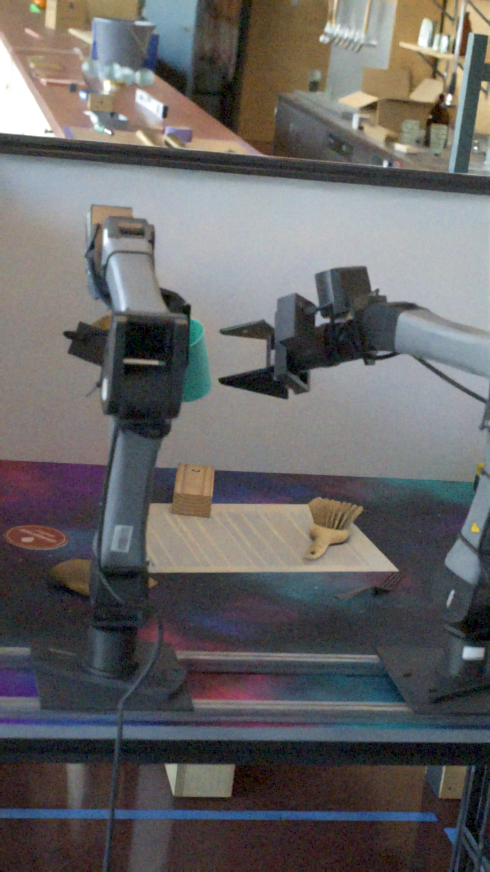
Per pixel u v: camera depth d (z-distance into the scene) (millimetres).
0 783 3575
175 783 3585
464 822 3198
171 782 3632
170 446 2891
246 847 3438
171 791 3626
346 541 2644
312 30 15421
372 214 2832
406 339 2092
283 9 15311
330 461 2959
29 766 3661
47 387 2815
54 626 2199
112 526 1942
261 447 2925
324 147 9340
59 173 2707
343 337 2185
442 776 3713
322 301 2198
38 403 2821
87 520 2602
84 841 3389
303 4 15331
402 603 2418
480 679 2090
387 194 2826
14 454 2841
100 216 2119
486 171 7769
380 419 2953
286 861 3403
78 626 2207
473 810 3192
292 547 2589
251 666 2128
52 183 2710
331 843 3492
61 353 2801
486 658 2093
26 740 1940
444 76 7893
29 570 2376
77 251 2753
